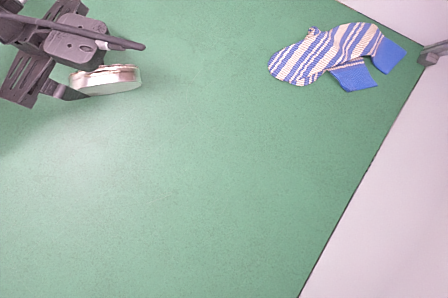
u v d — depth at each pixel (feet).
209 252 1.311
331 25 1.641
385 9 1.554
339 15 1.660
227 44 1.596
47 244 1.308
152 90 1.516
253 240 1.328
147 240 1.320
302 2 1.679
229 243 1.323
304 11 1.663
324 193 1.391
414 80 1.559
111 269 1.285
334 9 1.670
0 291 1.256
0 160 1.404
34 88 0.992
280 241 1.330
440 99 1.350
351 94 1.530
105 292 1.261
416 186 1.156
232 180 1.399
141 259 1.298
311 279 1.274
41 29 0.848
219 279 1.283
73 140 1.438
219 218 1.351
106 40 0.719
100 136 1.446
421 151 1.244
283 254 1.315
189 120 1.476
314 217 1.361
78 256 1.297
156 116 1.479
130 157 1.421
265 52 1.587
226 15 1.645
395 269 1.014
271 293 1.273
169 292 1.266
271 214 1.360
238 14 1.649
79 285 1.266
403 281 0.967
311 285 1.254
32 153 1.416
